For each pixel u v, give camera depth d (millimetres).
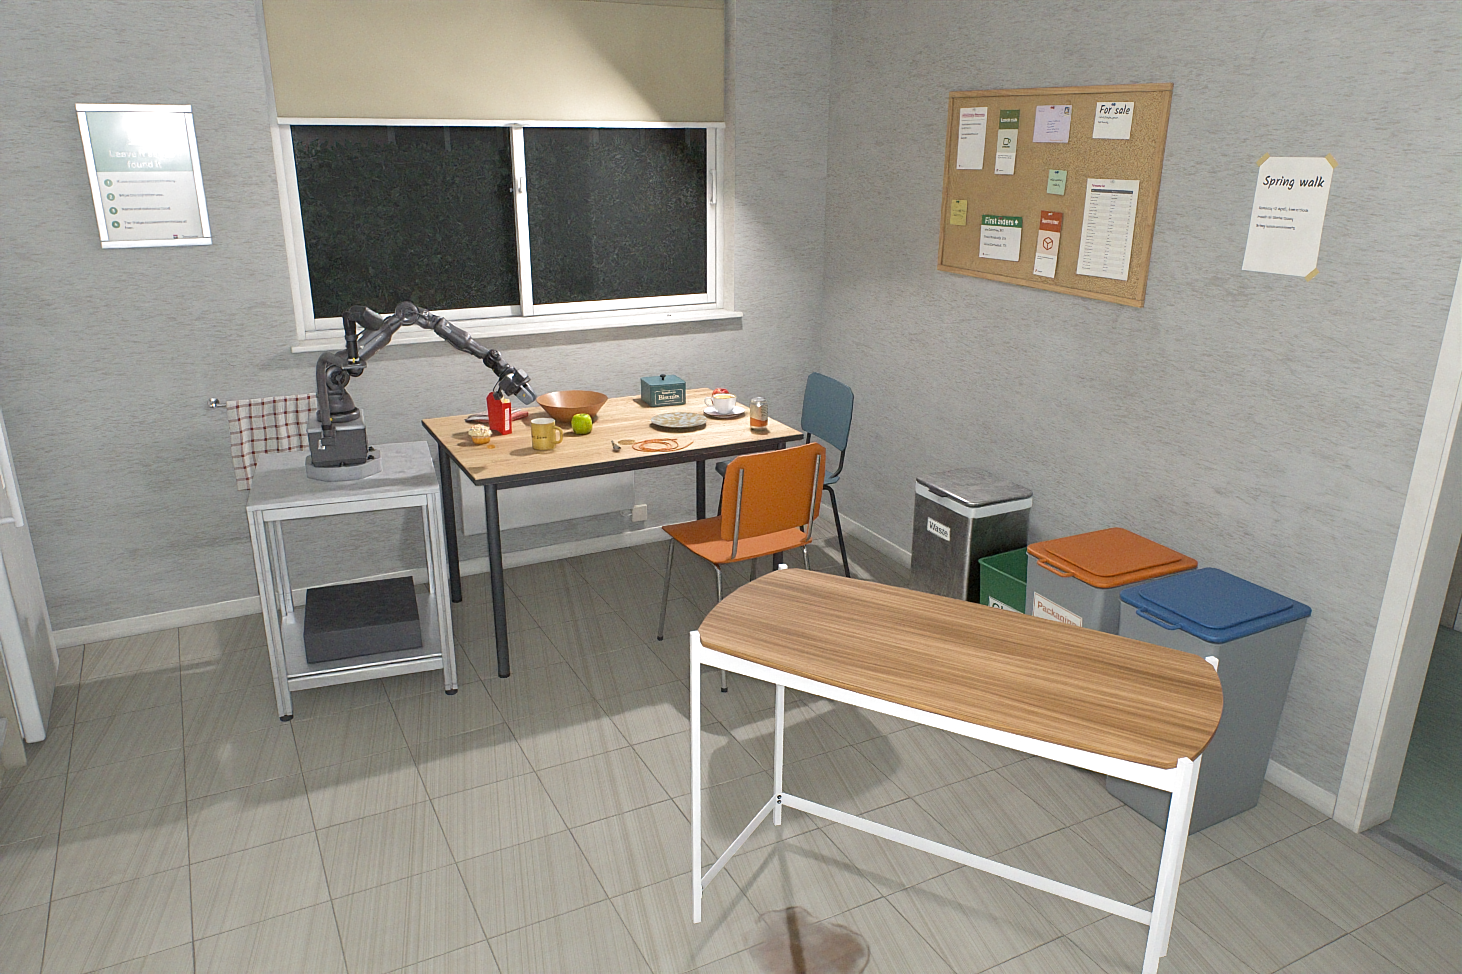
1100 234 3322
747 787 3023
